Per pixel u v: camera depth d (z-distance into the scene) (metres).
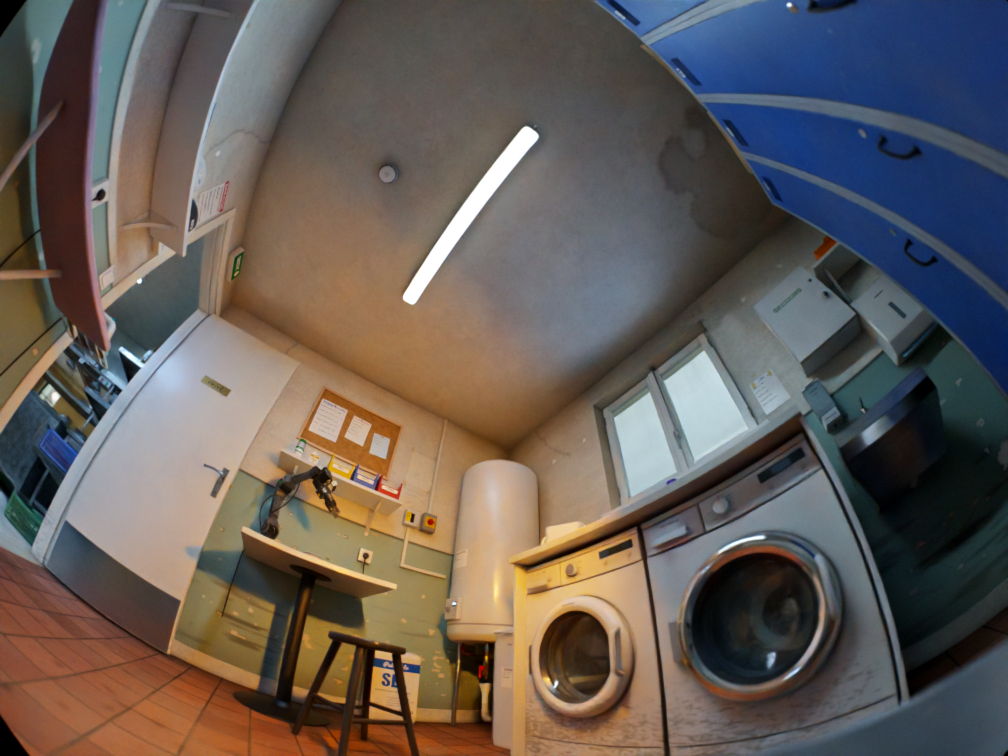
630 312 2.186
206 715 0.371
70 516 0.581
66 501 0.602
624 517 1.020
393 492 1.951
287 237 1.794
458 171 1.604
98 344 0.523
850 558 0.453
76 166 0.201
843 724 0.220
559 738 0.718
